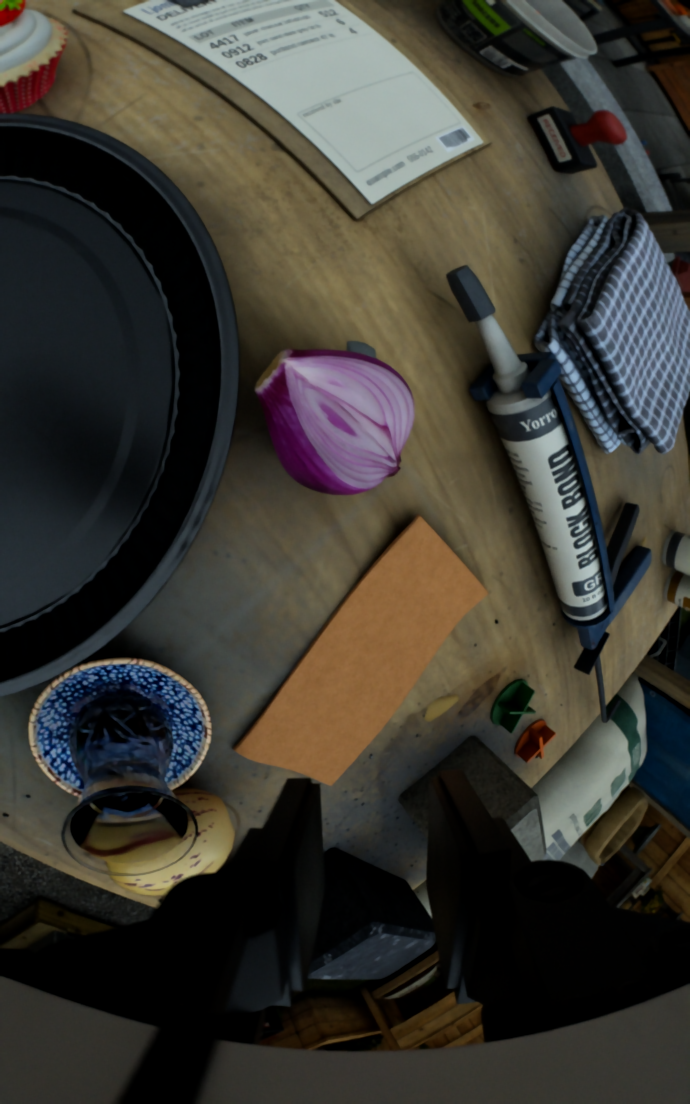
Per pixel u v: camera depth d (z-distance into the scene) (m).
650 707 0.932
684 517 0.413
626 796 0.775
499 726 0.409
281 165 0.153
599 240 0.187
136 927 0.052
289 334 0.200
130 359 0.180
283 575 0.258
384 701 0.320
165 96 0.114
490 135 0.157
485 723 0.397
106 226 0.146
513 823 0.314
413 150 0.155
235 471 0.223
